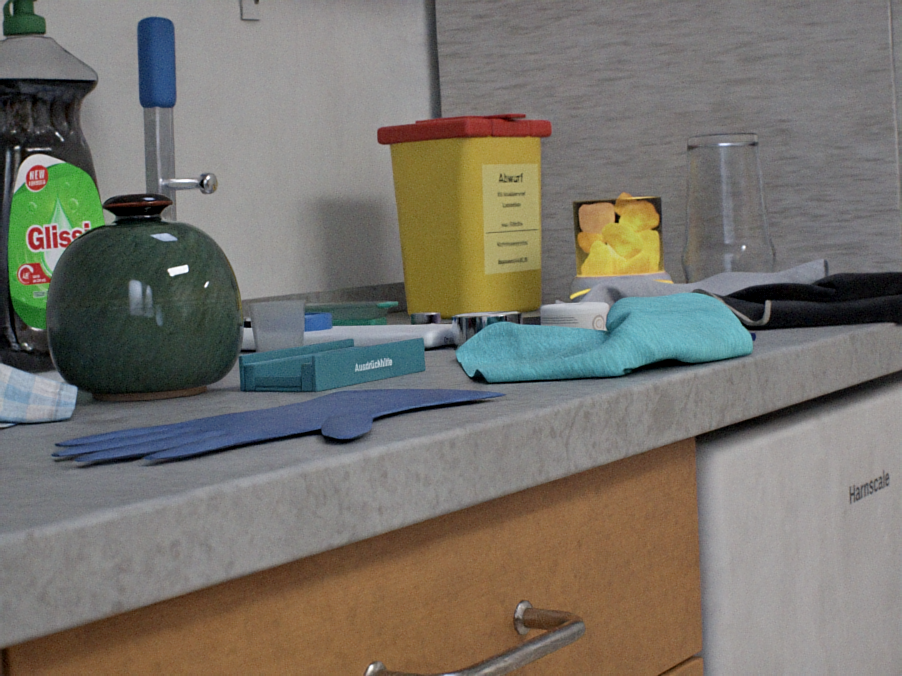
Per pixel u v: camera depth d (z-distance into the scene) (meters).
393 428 0.792
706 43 1.692
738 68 1.675
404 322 1.603
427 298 1.621
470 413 0.835
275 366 1.024
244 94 1.629
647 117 1.735
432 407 0.871
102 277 0.967
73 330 0.973
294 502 0.683
